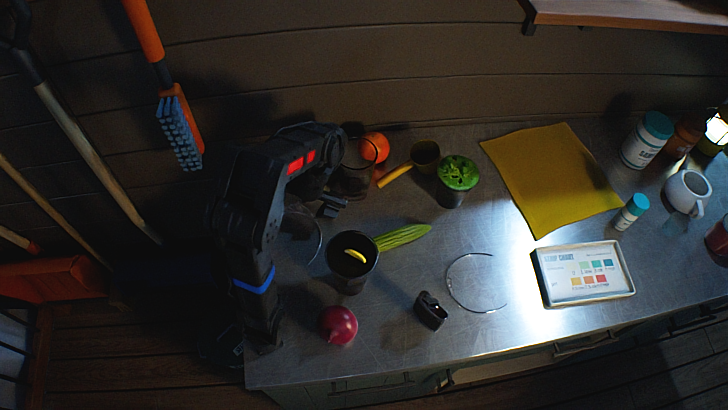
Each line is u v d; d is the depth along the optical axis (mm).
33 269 1191
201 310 1761
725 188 1055
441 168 919
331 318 781
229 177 517
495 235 958
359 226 963
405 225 967
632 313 858
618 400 1574
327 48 871
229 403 1564
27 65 663
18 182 923
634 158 1048
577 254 930
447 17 838
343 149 820
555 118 1164
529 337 833
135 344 1666
